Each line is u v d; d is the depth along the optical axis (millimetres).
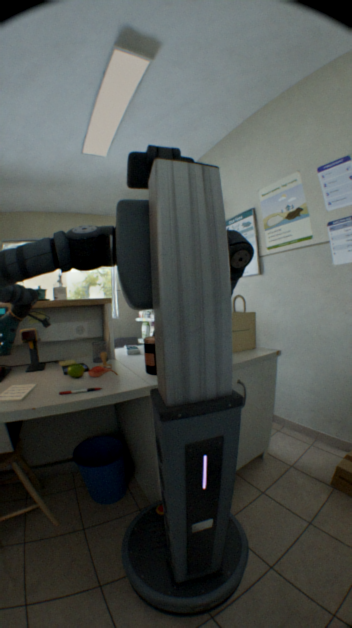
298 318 1324
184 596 295
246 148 1425
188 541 310
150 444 720
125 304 3726
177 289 276
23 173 1778
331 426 1102
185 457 286
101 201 2874
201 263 282
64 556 501
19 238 2635
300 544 503
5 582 308
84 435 1127
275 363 1034
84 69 753
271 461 1081
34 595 301
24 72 621
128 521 733
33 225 2771
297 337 1342
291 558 454
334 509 612
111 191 2622
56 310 1025
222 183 1772
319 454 1032
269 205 1382
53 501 797
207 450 293
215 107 1223
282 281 1407
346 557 366
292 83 830
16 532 551
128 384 657
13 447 449
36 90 810
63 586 370
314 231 1119
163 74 890
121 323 3709
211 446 294
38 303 880
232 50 654
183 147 1799
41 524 636
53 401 510
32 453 957
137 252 348
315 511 641
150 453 735
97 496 817
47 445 1007
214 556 342
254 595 346
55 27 380
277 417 1505
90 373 721
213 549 337
